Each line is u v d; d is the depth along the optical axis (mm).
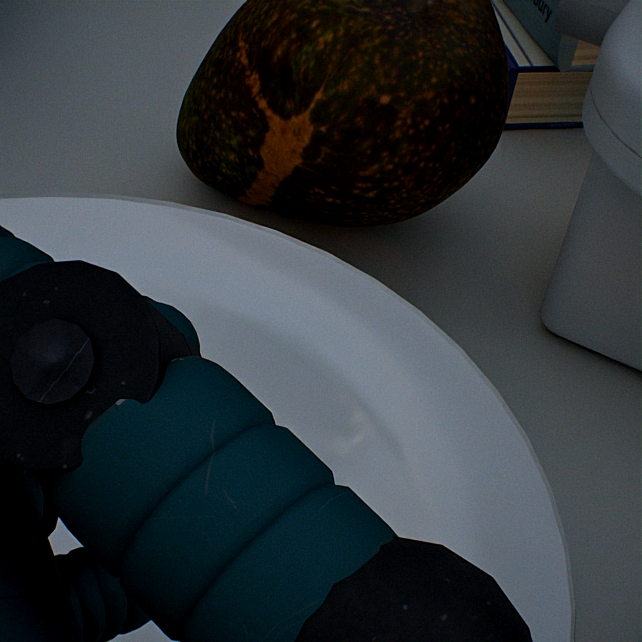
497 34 298
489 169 375
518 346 317
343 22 284
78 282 93
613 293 300
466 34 287
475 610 83
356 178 294
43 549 101
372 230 345
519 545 235
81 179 346
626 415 303
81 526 91
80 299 92
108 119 370
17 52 391
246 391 96
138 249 287
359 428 259
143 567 88
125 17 416
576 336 313
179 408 90
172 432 89
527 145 388
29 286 93
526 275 339
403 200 303
